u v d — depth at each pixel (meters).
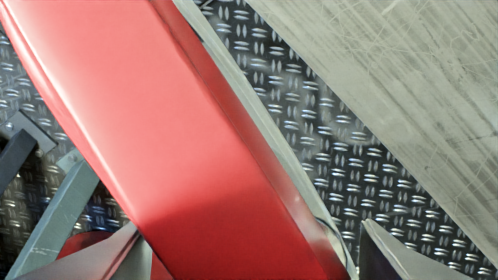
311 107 1.522
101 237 1.840
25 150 1.707
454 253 1.648
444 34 0.359
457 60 0.365
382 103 0.390
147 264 0.221
